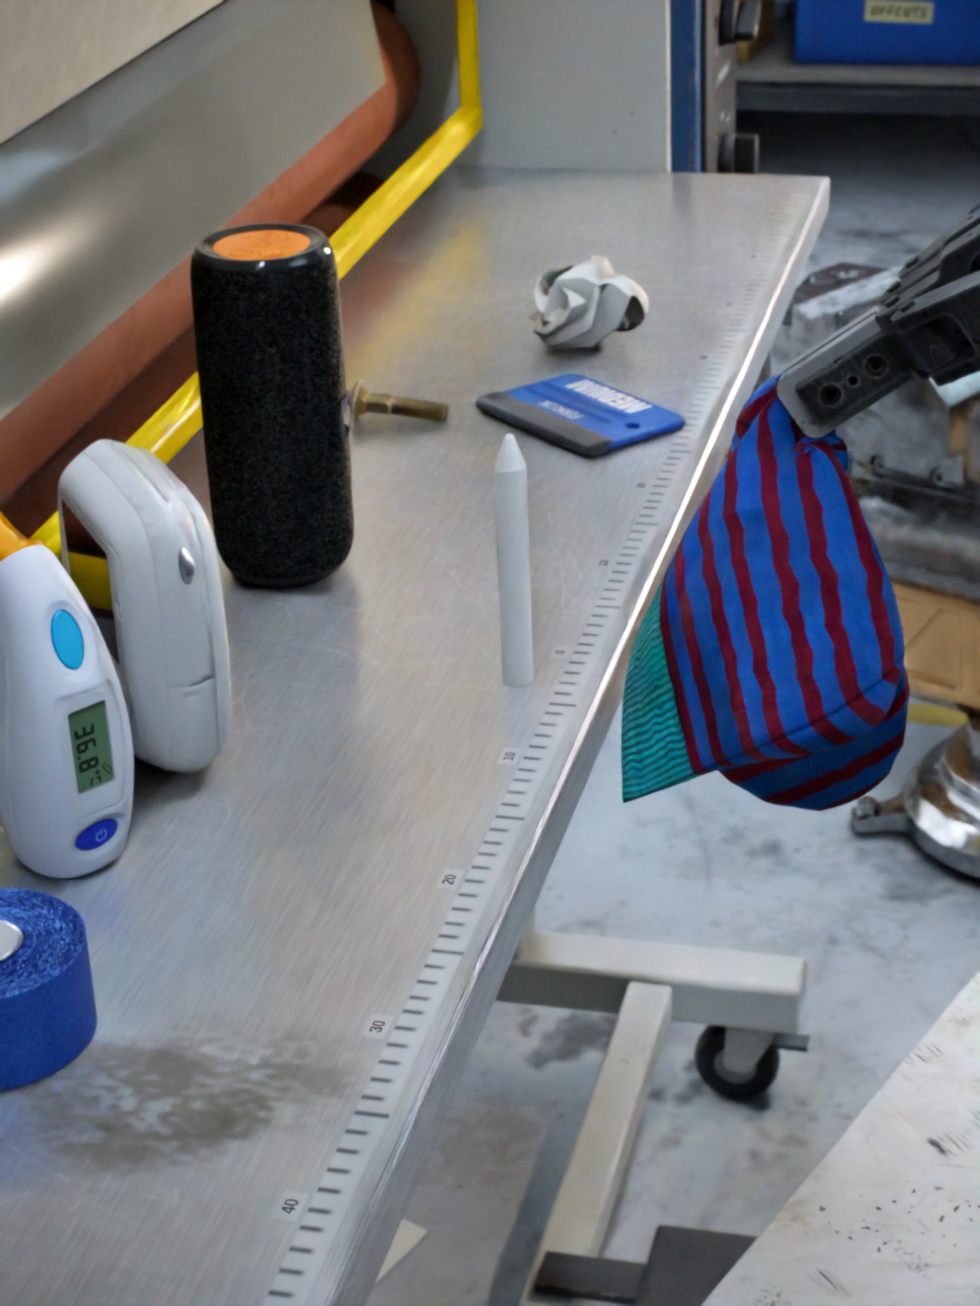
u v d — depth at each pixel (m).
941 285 0.726
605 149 1.851
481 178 1.846
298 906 0.947
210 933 0.932
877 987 2.463
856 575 0.758
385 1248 0.800
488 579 1.208
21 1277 0.762
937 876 2.645
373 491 1.312
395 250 1.693
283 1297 0.749
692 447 1.352
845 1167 0.829
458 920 0.934
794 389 0.755
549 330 1.477
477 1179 2.216
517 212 1.764
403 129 1.882
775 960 2.262
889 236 4.684
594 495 1.297
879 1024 2.407
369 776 1.036
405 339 1.528
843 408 0.747
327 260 1.147
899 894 2.616
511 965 2.277
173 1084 0.848
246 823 1.005
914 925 2.561
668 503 1.284
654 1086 2.330
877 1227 0.801
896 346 0.735
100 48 1.279
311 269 1.138
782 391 0.756
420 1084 0.843
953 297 0.697
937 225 4.736
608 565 1.217
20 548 0.930
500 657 1.131
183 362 1.513
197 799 1.024
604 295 1.466
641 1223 2.155
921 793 2.696
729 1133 2.263
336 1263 0.762
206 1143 0.817
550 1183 2.208
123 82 1.918
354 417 1.396
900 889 2.624
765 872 2.664
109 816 0.963
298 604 1.190
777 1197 2.180
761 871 2.666
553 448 1.358
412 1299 2.077
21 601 0.924
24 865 0.981
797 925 2.569
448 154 1.748
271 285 1.130
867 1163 0.830
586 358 1.486
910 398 2.582
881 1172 0.826
